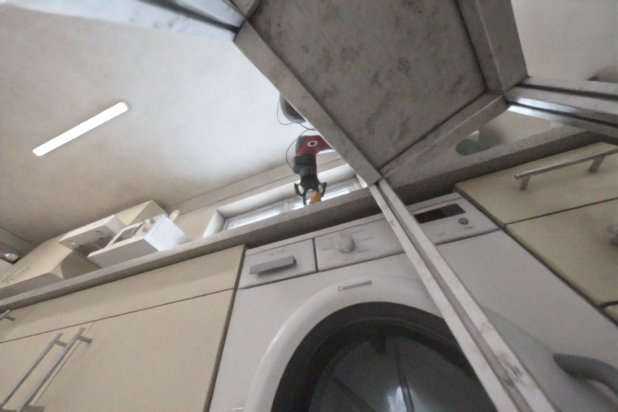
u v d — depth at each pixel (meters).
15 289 1.791
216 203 2.158
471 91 0.370
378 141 0.427
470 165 0.454
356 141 0.427
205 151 1.930
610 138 0.419
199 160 1.987
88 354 0.501
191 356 0.397
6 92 1.595
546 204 0.363
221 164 2.018
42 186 2.148
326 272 0.434
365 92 0.369
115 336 0.513
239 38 0.289
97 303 0.652
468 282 0.324
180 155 1.951
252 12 0.291
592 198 0.343
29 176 2.070
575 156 0.414
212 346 0.396
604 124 0.241
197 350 0.401
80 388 0.436
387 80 0.357
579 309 0.258
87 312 0.635
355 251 0.442
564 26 0.670
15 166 1.997
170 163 2.003
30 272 1.794
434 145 0.395
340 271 0.424
